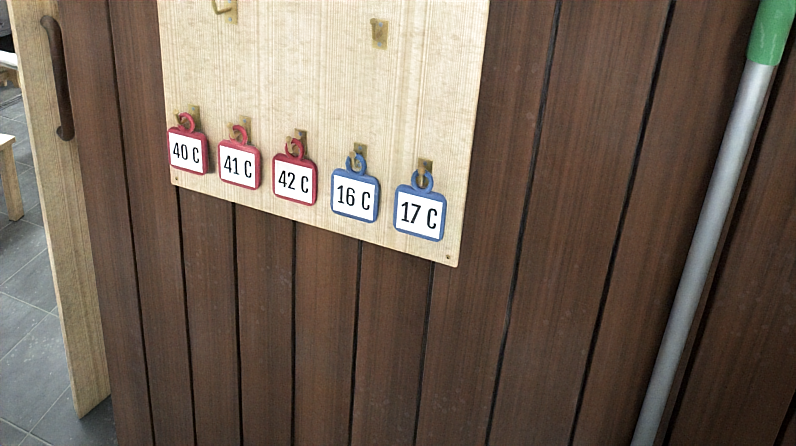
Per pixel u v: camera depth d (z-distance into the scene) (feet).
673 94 1.602
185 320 2.727
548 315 1.963
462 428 2.261
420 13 1.771
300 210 2.191
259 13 1.998
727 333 1.742
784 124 1.518
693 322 1.773
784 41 1.331
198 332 2.714
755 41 1.370
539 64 1.722
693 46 1.547
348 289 2.276
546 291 1.939
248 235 2.399
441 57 1.787
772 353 1.708
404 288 2.167
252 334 2.572
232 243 2.450
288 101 2.062
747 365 1.748
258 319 2.528
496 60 1.769
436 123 1.861
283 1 1.947
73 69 2.509
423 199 1.866
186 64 2.194
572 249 1.857
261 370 2.621
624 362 1.905
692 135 1.615
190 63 2.185
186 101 2.250
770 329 1.689
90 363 4.426
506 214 1.911
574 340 1.953
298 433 2.652
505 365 2.093
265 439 2.759
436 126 1.864
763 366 1.730
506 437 2.190
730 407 1.808
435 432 2.323
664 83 1.603
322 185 2.115
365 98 1.936
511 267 1.963
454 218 1.940
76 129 2.619
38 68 3.571
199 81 2.194
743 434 1.818
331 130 2.027
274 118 2.109
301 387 2.551
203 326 2.687
